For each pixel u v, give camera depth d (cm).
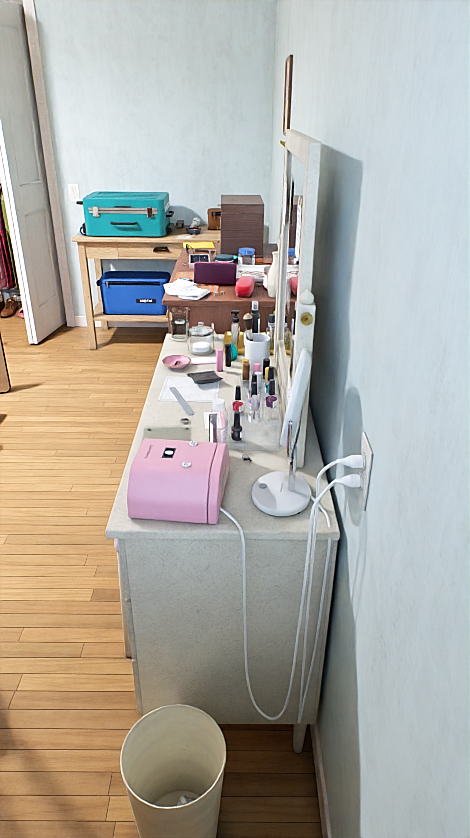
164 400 162.0
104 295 387.7
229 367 183.0
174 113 370.6
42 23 347.7
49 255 408.8
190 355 191.3
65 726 157.4
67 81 362.1
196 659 132.4
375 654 89.7
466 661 54.6
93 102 367.6
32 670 172.8
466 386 55.2
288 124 245.1
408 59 75.1
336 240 128.3
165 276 392.0
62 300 432.3
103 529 230.1
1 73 332.5
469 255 54.8
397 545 78.1
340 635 119.2
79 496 249.2
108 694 166.0
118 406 323.3
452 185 59.3
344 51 120.7
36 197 382.6
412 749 70.8
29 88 362.4
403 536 75.4
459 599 56.5
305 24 192.1
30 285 385.3
